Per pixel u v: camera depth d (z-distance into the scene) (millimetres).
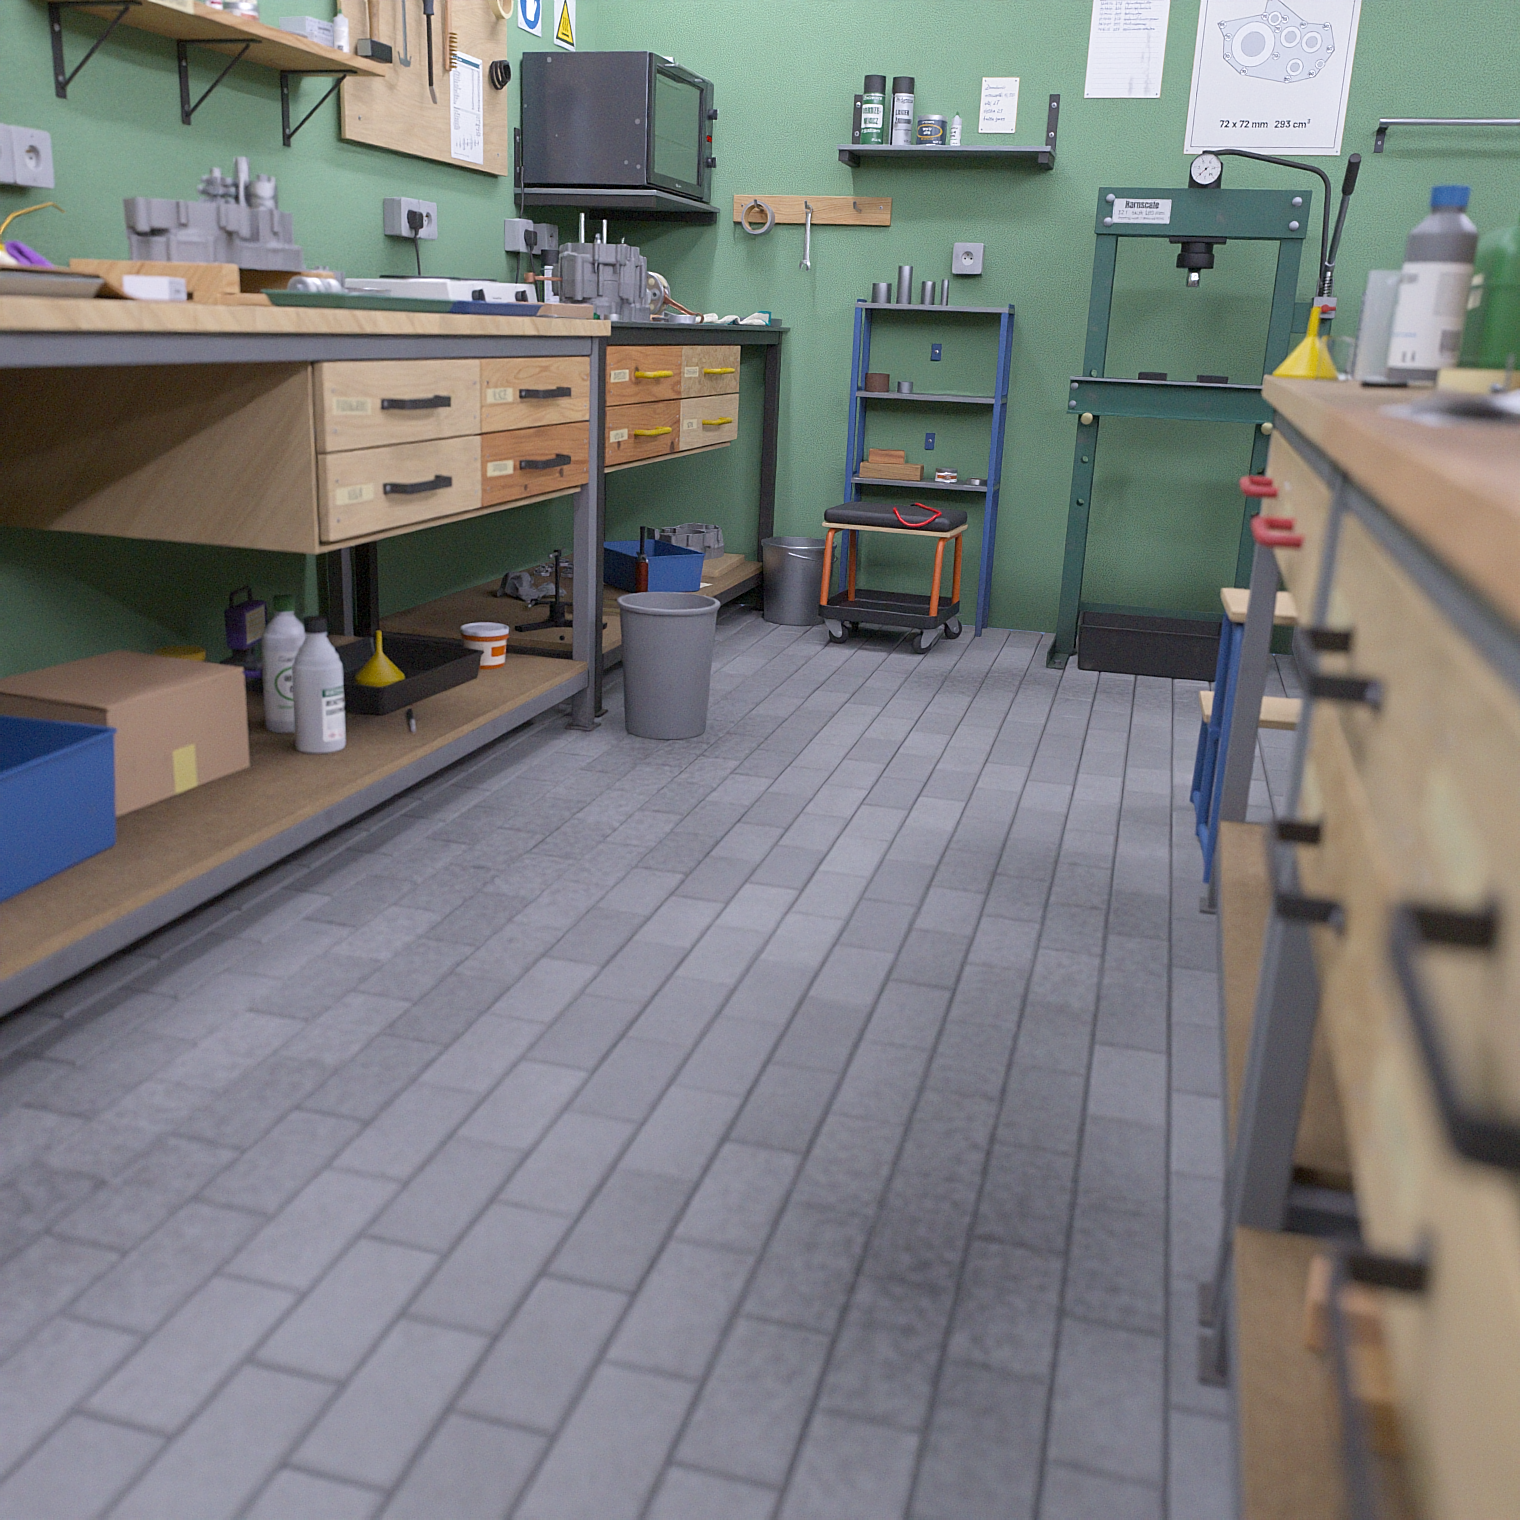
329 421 2224
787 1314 1413
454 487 2630
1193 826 2890
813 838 2732
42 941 1778
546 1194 1589
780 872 2554
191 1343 1340
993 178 4409
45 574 2638
